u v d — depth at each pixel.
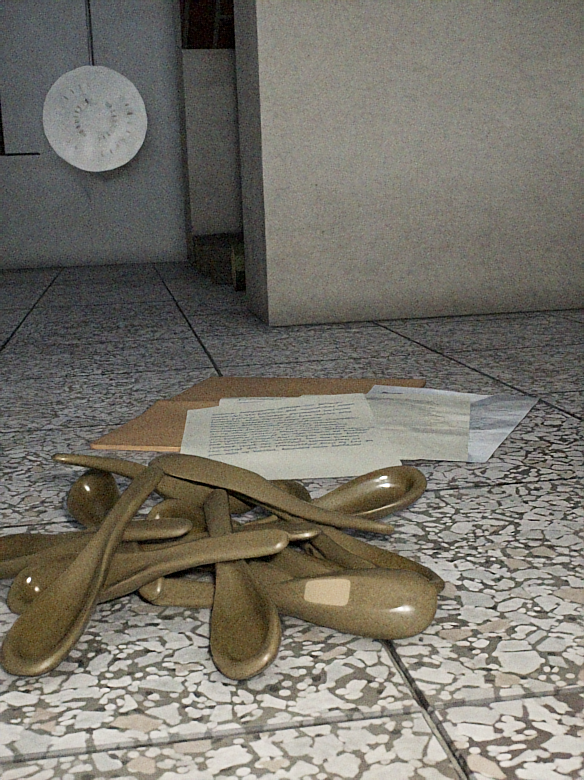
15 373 1.088
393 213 1.394
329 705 0.357
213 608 0.411
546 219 1.433
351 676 0.378
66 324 1.510
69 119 2.726
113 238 2.896
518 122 1.401
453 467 0.658
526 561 0.489
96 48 2.798
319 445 0.706
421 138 1.382
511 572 0.475
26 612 0.408
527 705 0.353
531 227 1.432
